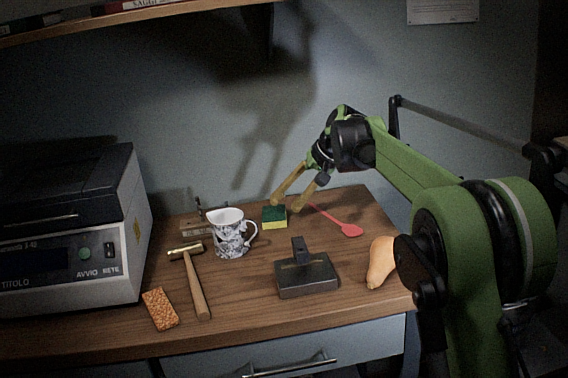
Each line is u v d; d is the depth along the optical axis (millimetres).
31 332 809
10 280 812
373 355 891
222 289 902
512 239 349
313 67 1124
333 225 1086
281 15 1056
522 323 1080
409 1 1087
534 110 1280
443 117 617
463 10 1118
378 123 810
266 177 1229
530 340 1199
